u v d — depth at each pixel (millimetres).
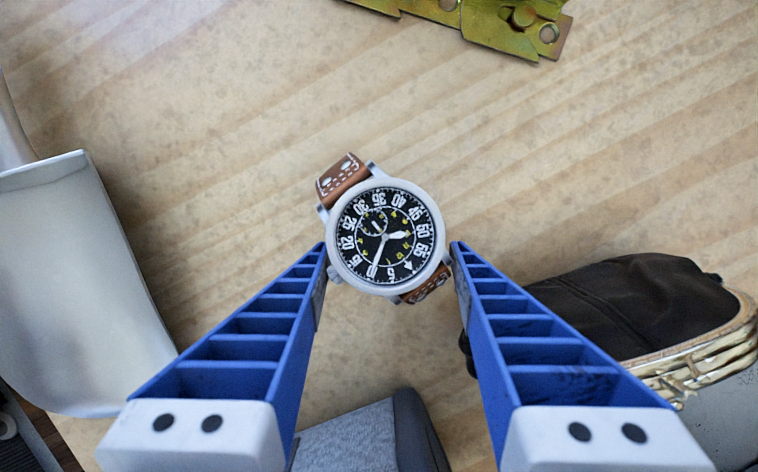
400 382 213
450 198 200
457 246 160
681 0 185
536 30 186
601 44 188
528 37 187
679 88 189
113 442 79
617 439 76
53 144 203
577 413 81
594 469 73
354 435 180
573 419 80
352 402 215
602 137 193
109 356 211
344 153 199
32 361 193
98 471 225
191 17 193
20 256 196
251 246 206
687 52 187
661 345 129
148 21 194
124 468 81
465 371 211
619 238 199
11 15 195
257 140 199
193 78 196
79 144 202
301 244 205
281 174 201
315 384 215
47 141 203
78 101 200
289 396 101
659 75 189
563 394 97
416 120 195
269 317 117
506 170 197
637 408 82
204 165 202
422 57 192
